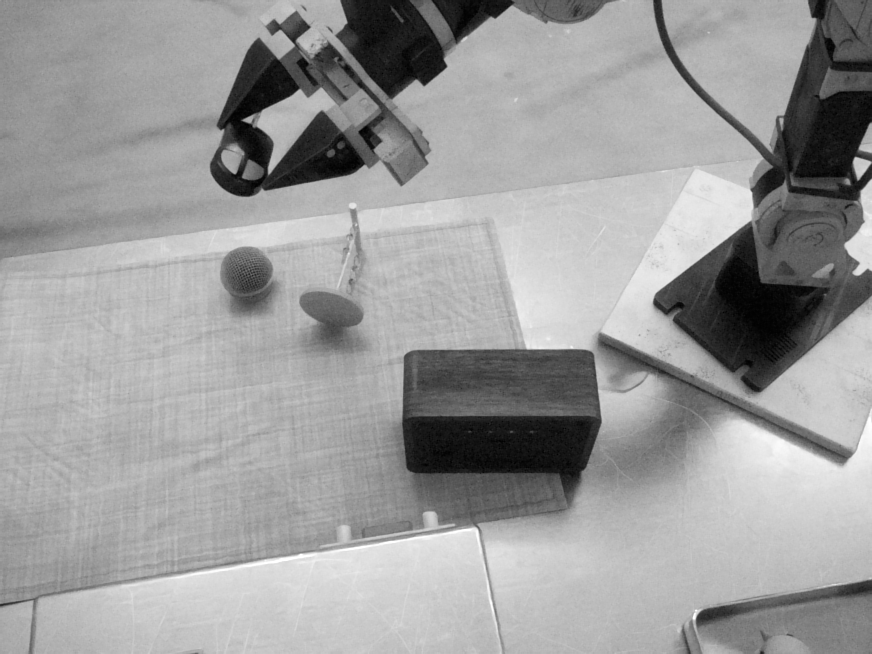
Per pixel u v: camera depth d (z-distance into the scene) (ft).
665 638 2.092
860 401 2.386
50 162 6.841
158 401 2.457
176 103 7.195
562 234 2.781
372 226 2.807
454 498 2.288
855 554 2.200
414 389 2.077
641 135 6.937
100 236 6.423
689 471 2.329
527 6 1.661
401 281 2.680
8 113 7.150
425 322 2.595
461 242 2.762
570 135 6.945
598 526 2.247
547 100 7.169
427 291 2.657
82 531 2.250
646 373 2.496
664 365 2.469
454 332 2.573
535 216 2.823
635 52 7.485
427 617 1.644
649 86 7.249
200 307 2.631
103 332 2.587
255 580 1.686
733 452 2.358
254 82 1.811
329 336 2.570
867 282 2.570
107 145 6.937
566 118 7.051
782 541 2.220
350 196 6.613
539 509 2.270
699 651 1.990
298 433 2.397
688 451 2.361
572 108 7.114
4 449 2.362
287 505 2.282
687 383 2.477
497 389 2.074
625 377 2.488
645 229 2.789
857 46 1.714
